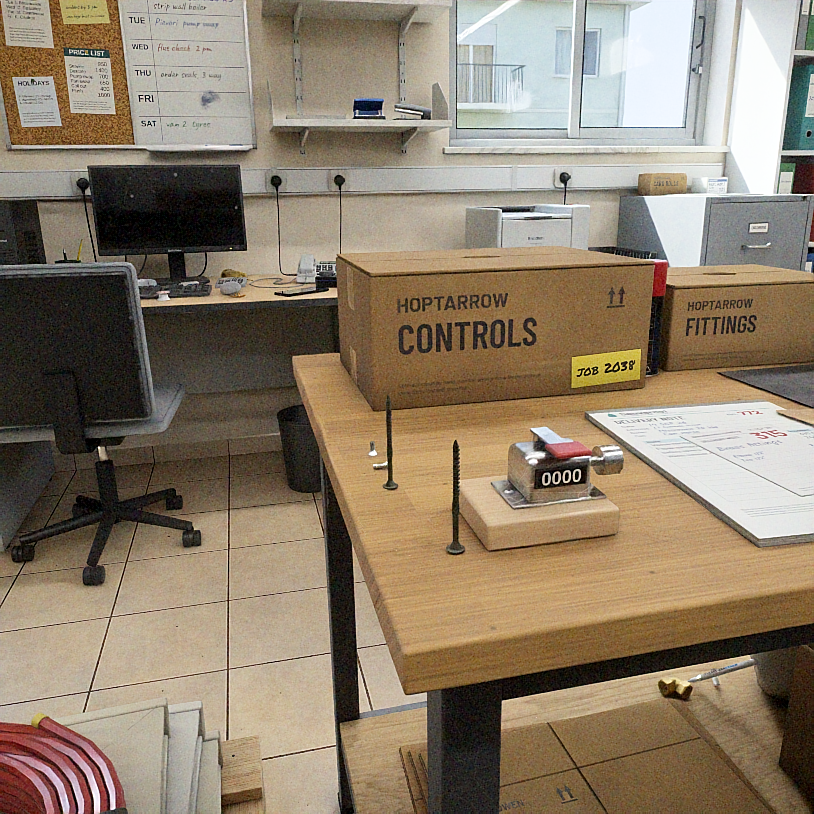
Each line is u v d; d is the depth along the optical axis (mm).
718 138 3150
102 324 1812
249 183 2688
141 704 1052
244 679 1616
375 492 585
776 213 2603
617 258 861
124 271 1782
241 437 2991
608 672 466
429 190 2857
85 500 2360
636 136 3190
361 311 817
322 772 1353
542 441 526
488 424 749
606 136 3157
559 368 836
